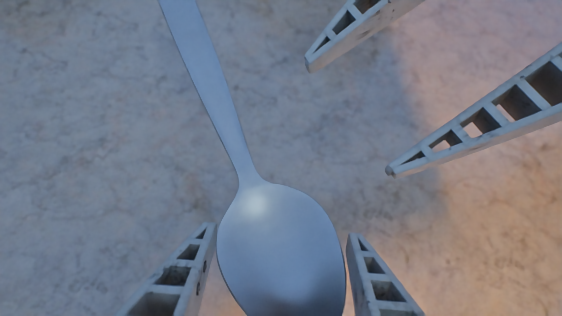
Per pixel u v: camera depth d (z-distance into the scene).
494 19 0.383
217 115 0.160
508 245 0.263
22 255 0.217
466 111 0.127
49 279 0.213
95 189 0.242
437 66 0.339
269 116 0.288
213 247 0.133
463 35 0.365
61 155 0.250
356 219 0.257
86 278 0.216
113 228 0.231
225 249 0.140
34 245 0.221
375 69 0.327
